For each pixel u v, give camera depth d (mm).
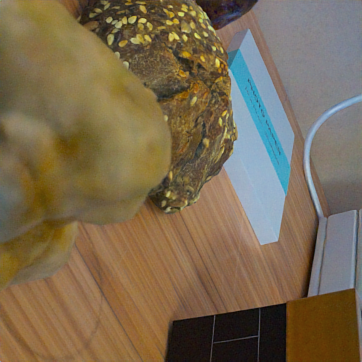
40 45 72
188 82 227
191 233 279
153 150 81
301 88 557
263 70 447
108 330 197
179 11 238
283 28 535
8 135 71
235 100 359
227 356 211
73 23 79
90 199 83
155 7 228
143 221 240
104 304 199
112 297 205
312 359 192
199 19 247
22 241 93
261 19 537
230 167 342
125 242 223
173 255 256
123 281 214
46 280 176
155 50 219
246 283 326
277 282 377
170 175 234
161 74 219
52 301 175
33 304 167
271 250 383
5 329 154
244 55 408
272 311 215
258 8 533
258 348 207
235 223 336
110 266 209
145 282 228
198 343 221
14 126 71
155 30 221
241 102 369
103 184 79
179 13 237
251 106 386
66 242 108
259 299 339
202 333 224
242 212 351
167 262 249
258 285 343
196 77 234
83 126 76
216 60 240
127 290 215
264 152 386
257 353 206
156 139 81
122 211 91
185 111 228
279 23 534
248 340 211
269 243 383
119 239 220
